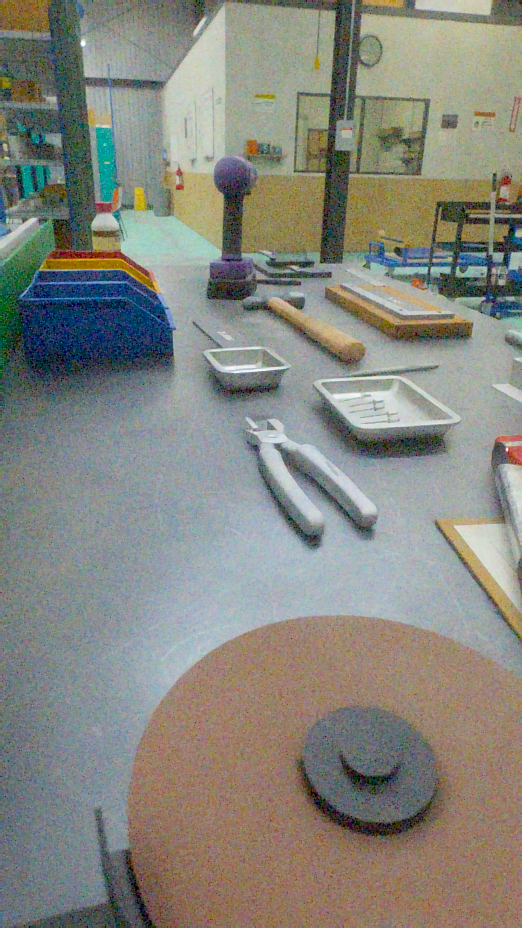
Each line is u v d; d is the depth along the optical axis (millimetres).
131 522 385
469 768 148
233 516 395
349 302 980
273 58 8044
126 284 781
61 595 318
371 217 9217
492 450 499
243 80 8076
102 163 11745
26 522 382
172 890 122
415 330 835
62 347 700
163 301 854
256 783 144
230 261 1052
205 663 179
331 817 136
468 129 8984
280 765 148
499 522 389
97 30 15873
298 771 147
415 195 9221
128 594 320
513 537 351
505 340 836
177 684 171
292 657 181
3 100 3551
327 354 752
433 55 8454
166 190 15286
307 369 693
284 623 195
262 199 8762
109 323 699
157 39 16242
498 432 534
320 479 431
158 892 122
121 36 16013
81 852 199
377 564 349
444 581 336
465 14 8312
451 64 8554
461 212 5007
